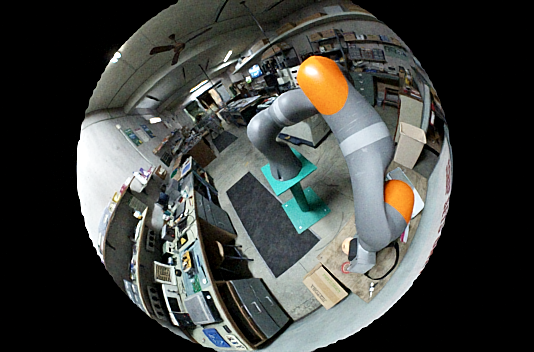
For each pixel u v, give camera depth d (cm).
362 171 19.6
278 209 153.6
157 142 235.4
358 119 18.8
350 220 47.4
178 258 73.8
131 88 109.0
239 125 477.9
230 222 173.2
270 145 61.8
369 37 79.1
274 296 81.0
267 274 101.7
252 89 558.1
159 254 74.7
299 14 137.8
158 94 257.3
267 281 95.8
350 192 121.1
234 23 139.1
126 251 41.0
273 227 139.2
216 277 113.5
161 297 35.6
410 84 59.1
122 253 35.1
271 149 63.8
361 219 18.9
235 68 498.4
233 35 179.1
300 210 137.4
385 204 16.6
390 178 41.7
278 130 61.0
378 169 16.7
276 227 137.6
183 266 61.5
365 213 17.9
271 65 327.6
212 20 94.8
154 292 32.7
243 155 290.4
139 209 89.0
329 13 79.1
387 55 85.3
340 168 148.3
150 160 168.5
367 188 18.1
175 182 157.5
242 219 167.6
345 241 38.5
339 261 37.8
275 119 45.7
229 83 727.1
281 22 190.5
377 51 95.0
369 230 16.7
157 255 71.5
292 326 41.2
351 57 159.8
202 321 25.3
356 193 21.1
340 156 160.5
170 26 50.0
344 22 92.8
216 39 168.1
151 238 76.1
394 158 104.4
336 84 18.7
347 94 18.4
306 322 37.5
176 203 143.1
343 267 34.1
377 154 17.0
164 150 250.6
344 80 18.1
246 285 72.6
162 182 168.9
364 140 18.7
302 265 95.2
